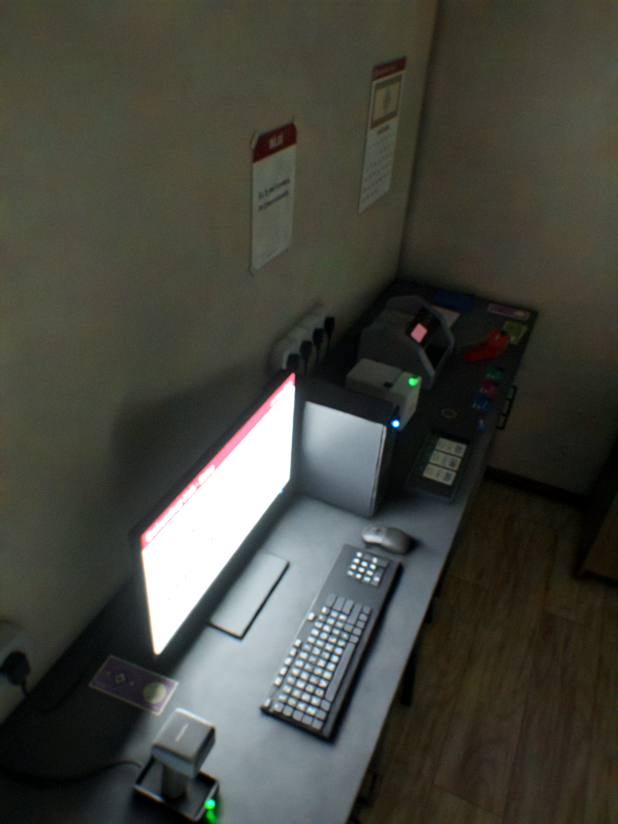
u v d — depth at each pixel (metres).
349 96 1.723
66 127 0.868
